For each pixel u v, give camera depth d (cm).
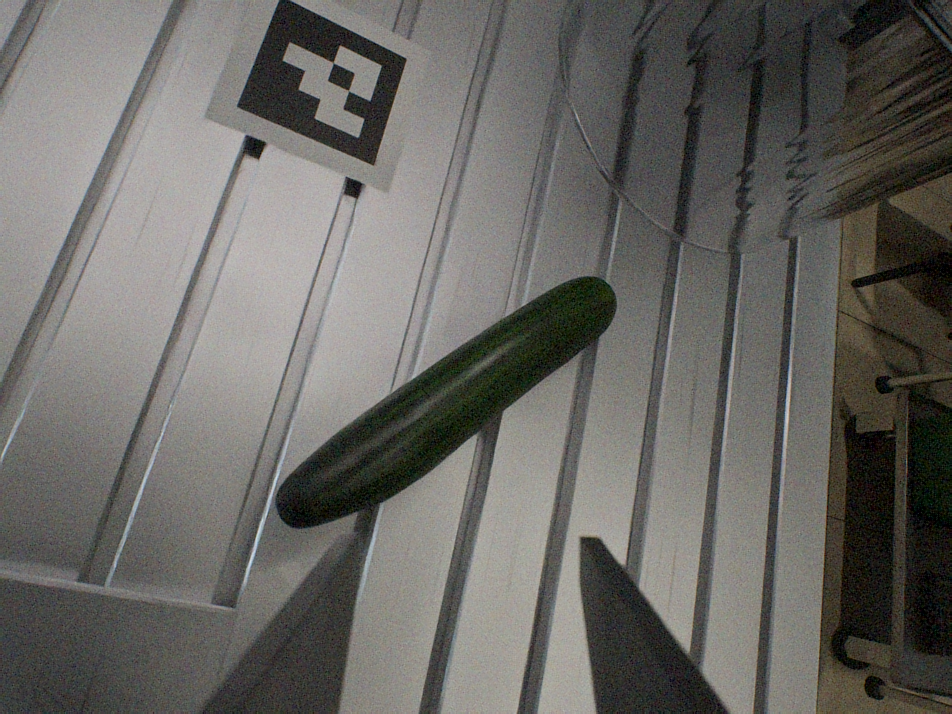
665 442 35.1
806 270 42.6
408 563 28.1
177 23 29.7
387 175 31.3
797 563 37.3
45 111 25.7
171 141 27.4
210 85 28.6
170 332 26.0
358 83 31.6
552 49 37.2
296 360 29.0
